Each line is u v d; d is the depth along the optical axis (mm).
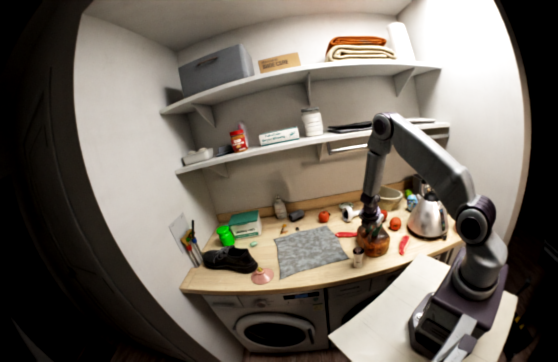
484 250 179
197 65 727
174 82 926
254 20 825
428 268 498
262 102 1040
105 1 208
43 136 333
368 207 566
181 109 878
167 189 810
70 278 735
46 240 624
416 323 306
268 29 878
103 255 493
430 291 409
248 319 769
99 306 777
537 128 1006
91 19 231
